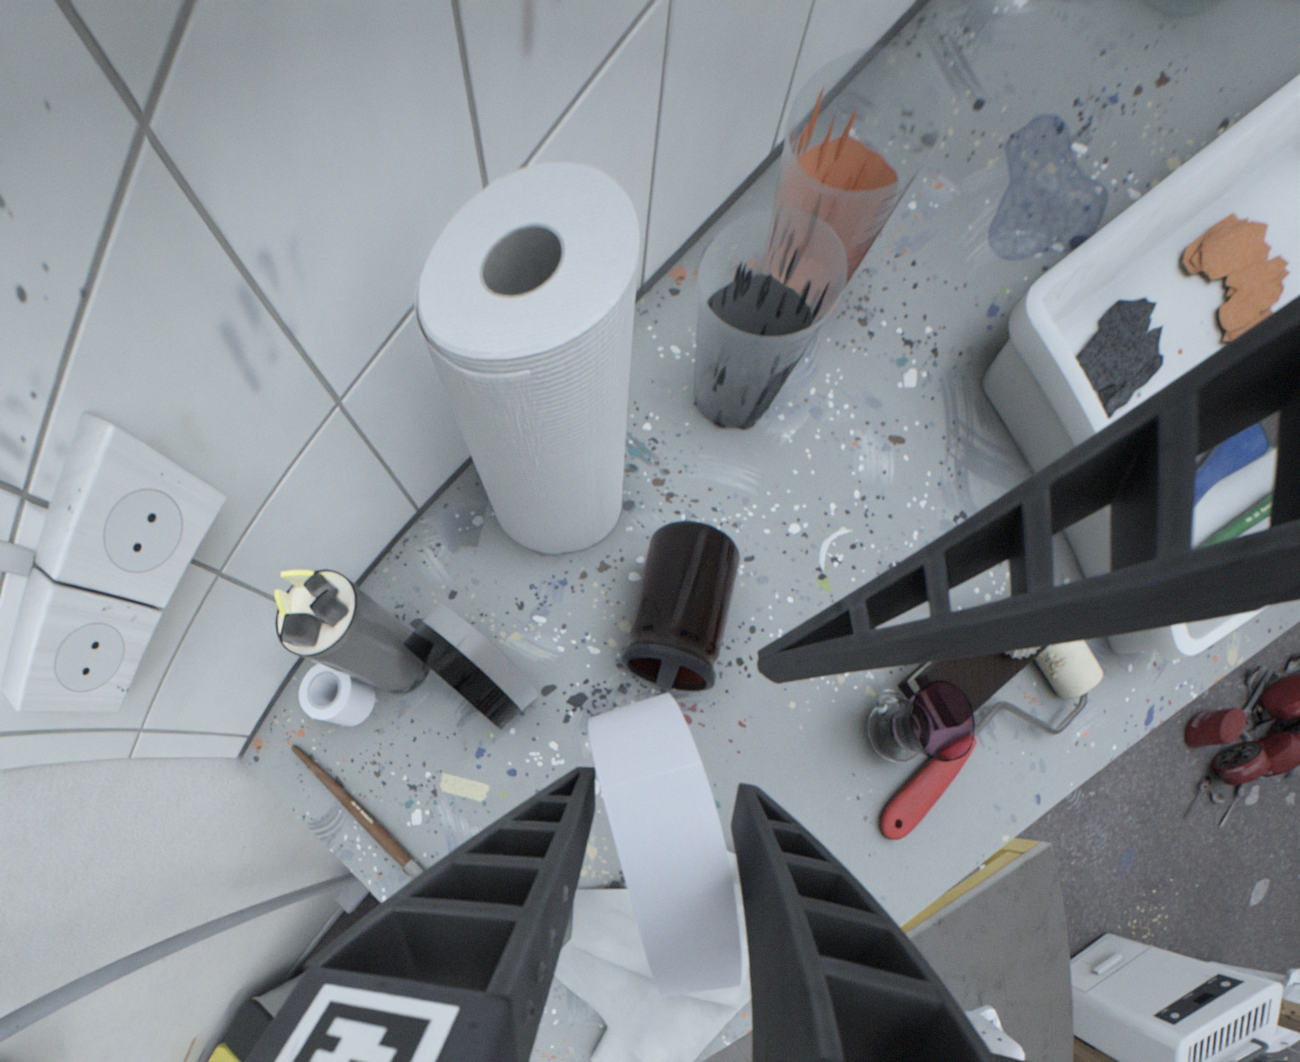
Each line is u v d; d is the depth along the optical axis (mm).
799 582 185
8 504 78
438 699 345
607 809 69
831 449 112
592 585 251
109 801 332
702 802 60
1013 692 140
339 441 149
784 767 271
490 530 246
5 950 344
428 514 248
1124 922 466
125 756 299
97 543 113
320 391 110
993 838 202
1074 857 503
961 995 312
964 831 215
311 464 157
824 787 264
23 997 424
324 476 172
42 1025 505
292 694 379
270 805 591
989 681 133
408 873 428
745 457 142
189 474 110
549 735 333
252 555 207
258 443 126
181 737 336
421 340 97
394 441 166
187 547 151
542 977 55
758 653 52
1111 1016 447
